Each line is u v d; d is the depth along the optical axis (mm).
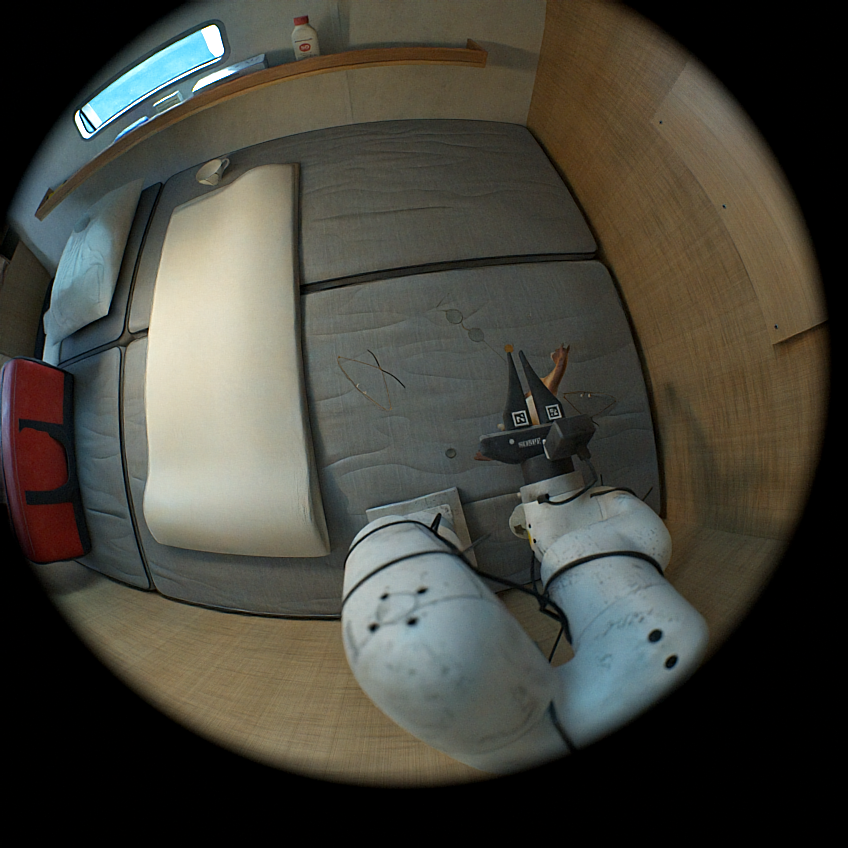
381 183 698
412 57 519
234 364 560
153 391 571
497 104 773
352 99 734
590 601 126
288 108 718
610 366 600
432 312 619
